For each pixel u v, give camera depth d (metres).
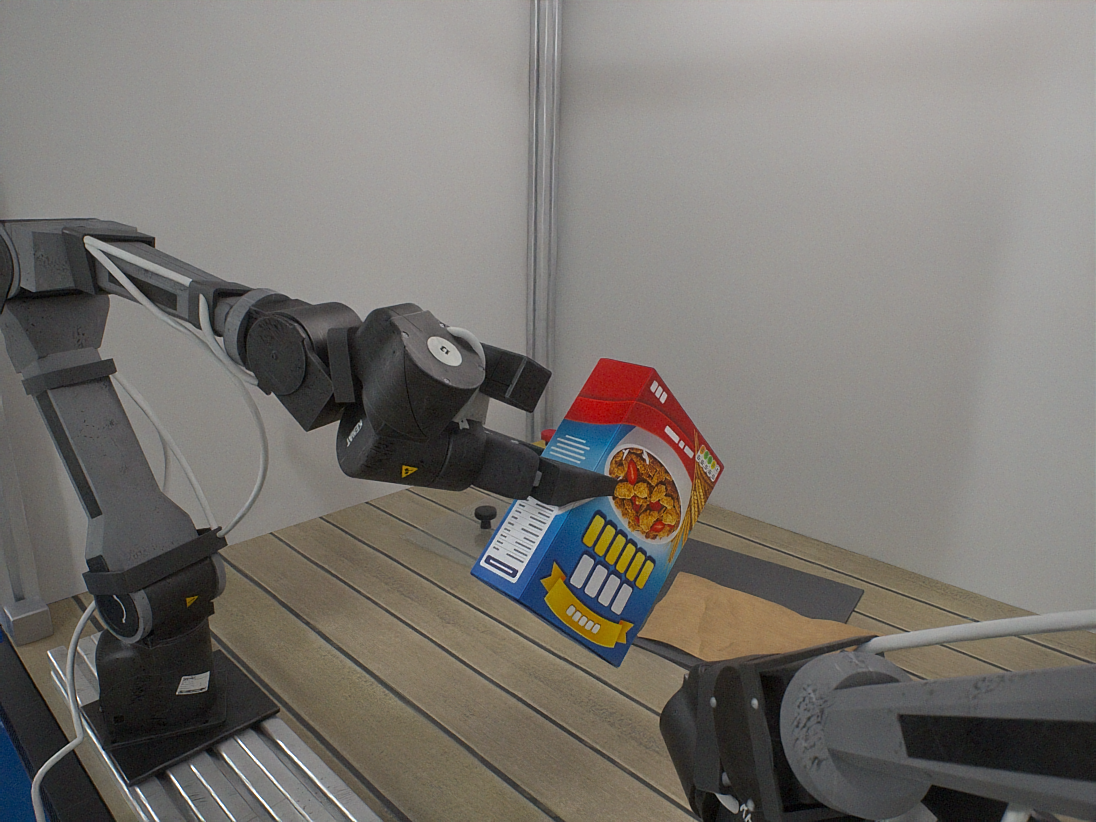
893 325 0.987
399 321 0.427
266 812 0.572
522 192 1.334
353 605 0.921
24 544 0.842
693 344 1.210
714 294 1.165
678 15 1.114
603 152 1.259
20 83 0.782
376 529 1.129
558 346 1.422
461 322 1.295
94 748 0.672
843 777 0.252
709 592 0.908
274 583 0.968
